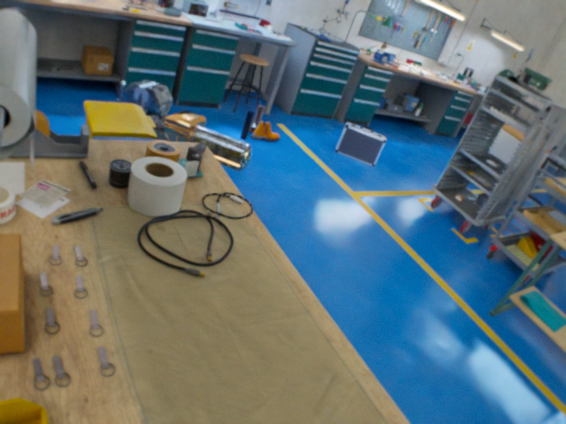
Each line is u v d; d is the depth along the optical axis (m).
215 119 4.178
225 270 1.013
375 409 0.793
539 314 2.549
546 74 8.363
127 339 0.756
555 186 2.999
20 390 0.596
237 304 0.930
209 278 0.972
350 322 2.307
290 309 0.969
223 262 1.036
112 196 1.115
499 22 6.749
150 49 3.665
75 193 1.071
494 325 2.686
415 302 2.645
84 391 0.638
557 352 2.629
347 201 3.552
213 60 4.047
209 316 0.874
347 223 3.236
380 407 0.801
